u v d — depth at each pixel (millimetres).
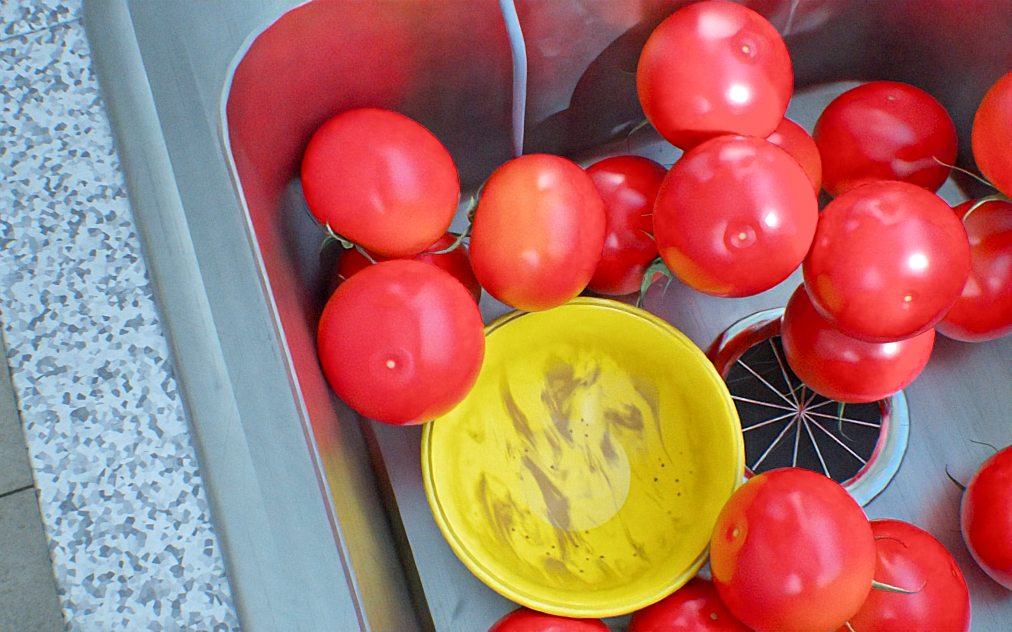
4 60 465
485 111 592
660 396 596
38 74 463
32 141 454
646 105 560
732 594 504
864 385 574
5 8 472
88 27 467
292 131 533
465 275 582
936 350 632
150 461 416
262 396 422
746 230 515
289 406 420
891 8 624
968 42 618
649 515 588
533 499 599
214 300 433
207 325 429
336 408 528
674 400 591
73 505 411
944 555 544
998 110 507
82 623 399
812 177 600
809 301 584
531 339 586
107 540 408
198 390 420
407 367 499
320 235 608
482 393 591
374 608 429
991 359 630
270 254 472
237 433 417
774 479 510
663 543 573
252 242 442
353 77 532
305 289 567
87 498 412
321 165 524
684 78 539
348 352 503
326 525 408
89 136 455
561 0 531
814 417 619
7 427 1350
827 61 662
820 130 622
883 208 515
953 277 518
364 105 554
